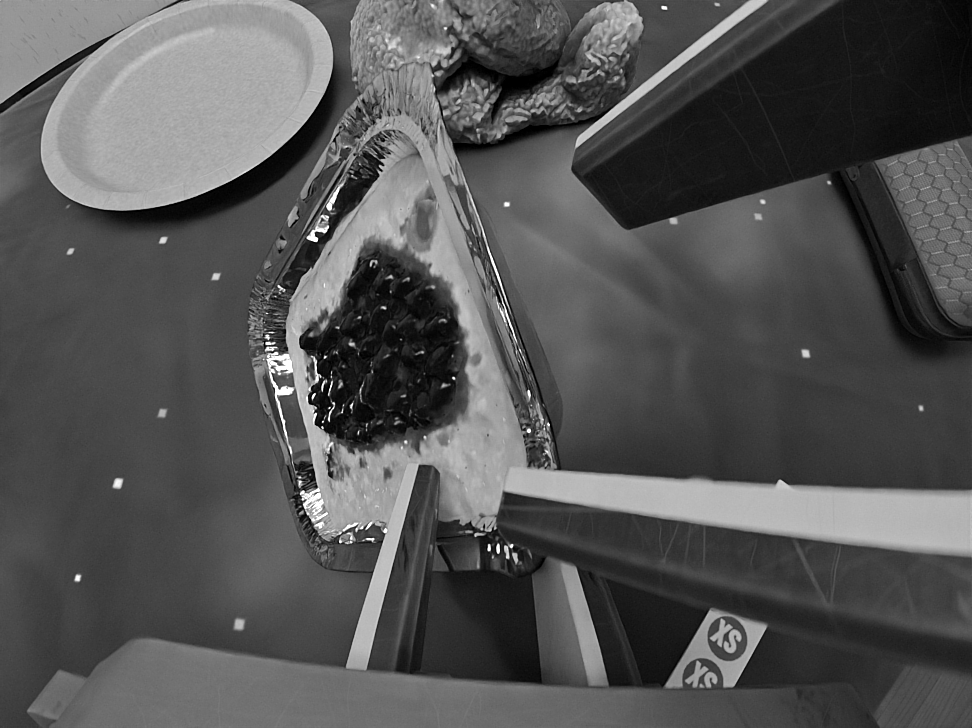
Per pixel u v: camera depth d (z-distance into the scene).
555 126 0.269
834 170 0.053
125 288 0.236
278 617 0.179
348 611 0.180
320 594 0.182
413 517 0.085
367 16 0.219
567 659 0.064
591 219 0.244
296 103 0.279
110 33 0.319
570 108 0.257
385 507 0.136
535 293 0.229
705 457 0.199
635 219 0.074
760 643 0.171
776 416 0.204
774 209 0.246
